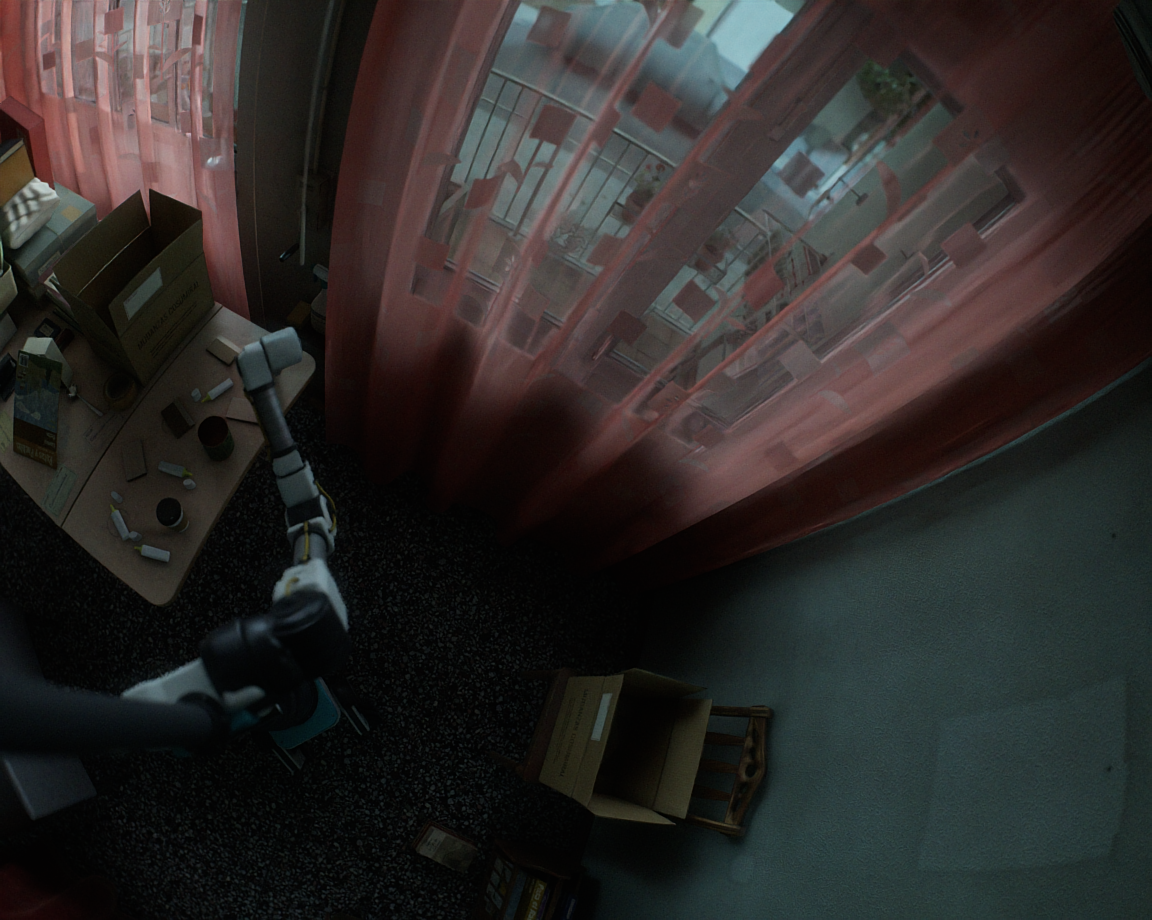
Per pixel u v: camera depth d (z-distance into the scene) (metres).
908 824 0.591
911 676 0.816
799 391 0.951
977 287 0.578
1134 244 0.342
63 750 0.128
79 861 0.542
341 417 1.646
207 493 0.916
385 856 1.225
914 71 0.469
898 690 0.828
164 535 0.825
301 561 0.689
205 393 1.000
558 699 1.367
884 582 1.032
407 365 1.170
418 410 1.489
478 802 1.472
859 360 0.827
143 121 0.631
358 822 1.253
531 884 1.157
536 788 1.585
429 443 1.696
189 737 0.331
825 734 0.945
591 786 0.939
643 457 1.348
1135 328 0.402
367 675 1.531
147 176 0.780
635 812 1.009
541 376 1.162
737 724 1.243
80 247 0.639
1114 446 0.507
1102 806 0.225
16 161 0.445
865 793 0.738
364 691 1.499
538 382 1.187
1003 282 0.527
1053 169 0.356
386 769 1.398
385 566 1.741
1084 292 0.488
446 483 1.638
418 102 0.675
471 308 1.301
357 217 0.899
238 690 0.449
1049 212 0.409
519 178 0.790
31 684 0.123
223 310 1.105
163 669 1.167
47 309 0.790
